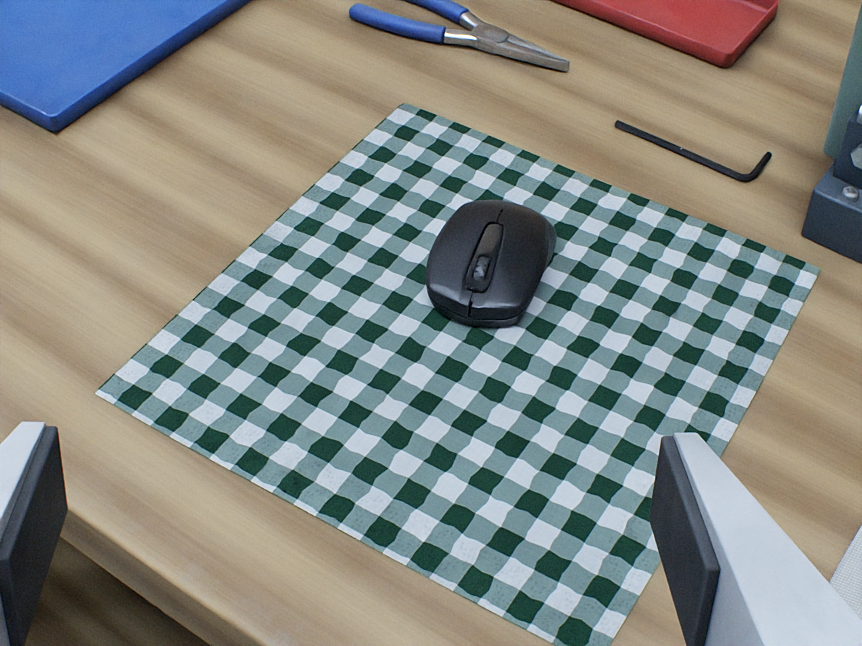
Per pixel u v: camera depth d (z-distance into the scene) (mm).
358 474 594
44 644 1304
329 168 751
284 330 657
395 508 581
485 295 649
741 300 680
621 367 644
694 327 665
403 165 753
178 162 753
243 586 550
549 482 593
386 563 561
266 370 638
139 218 717
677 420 621
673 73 829
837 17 888
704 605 167
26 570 168
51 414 615
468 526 575
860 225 688
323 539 569
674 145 768
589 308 673
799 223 727
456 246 668
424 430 613
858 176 691
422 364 643
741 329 665
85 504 578
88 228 711
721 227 723
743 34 863
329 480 591
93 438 606
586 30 862
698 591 168
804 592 154
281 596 547
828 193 692
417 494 587
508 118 789
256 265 691
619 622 541
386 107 794
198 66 823
